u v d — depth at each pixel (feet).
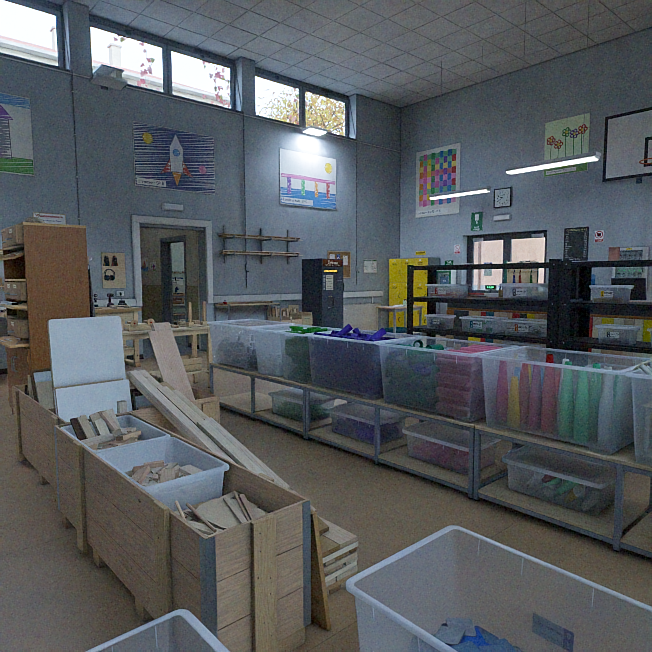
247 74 31.922
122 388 11.121
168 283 35.887
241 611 5.613
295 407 15.868
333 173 37.013
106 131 26.685
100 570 7.950
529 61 32.611
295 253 34.486
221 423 15.888
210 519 6.337
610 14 26.867
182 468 7.918
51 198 25.205
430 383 11.233
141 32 28.311
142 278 38.244
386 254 41.278
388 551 8.441
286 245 34.703
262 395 18.531
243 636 5.652
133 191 27.779
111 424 9.534
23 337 14.649
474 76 34.963
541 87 32.871
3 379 23.062
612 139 28.156
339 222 37.729
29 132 24.400
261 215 33.241
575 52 31.234
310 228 35.974
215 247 31.214
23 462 12.638
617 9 26.365
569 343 14.194
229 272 31.957
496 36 29.183
